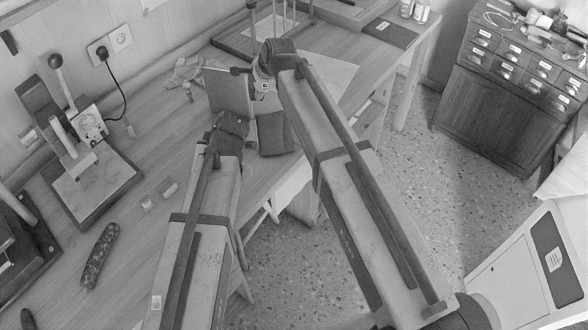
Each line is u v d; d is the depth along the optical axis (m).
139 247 0.829
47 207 0.890
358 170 0.456
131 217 0.882
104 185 0.901
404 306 0.372
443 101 2.044
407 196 1.965
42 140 0.969
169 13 1.163
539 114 1.634
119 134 1.068
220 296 0.432
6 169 0.887
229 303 1.504
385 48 1.361
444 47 2.258
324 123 0.546
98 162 0.869
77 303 0.723
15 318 0.680
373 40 1.396
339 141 0.525
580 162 1.475
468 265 1.691
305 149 0.579
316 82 0.550
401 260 0.403
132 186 0.933
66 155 0.828
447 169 2.084
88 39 0.946
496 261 1.341
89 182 0.907
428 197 1.959
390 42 1.373
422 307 0.371
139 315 0.721
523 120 1.739
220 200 0.508
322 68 1.267
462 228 1.829
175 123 1.096
